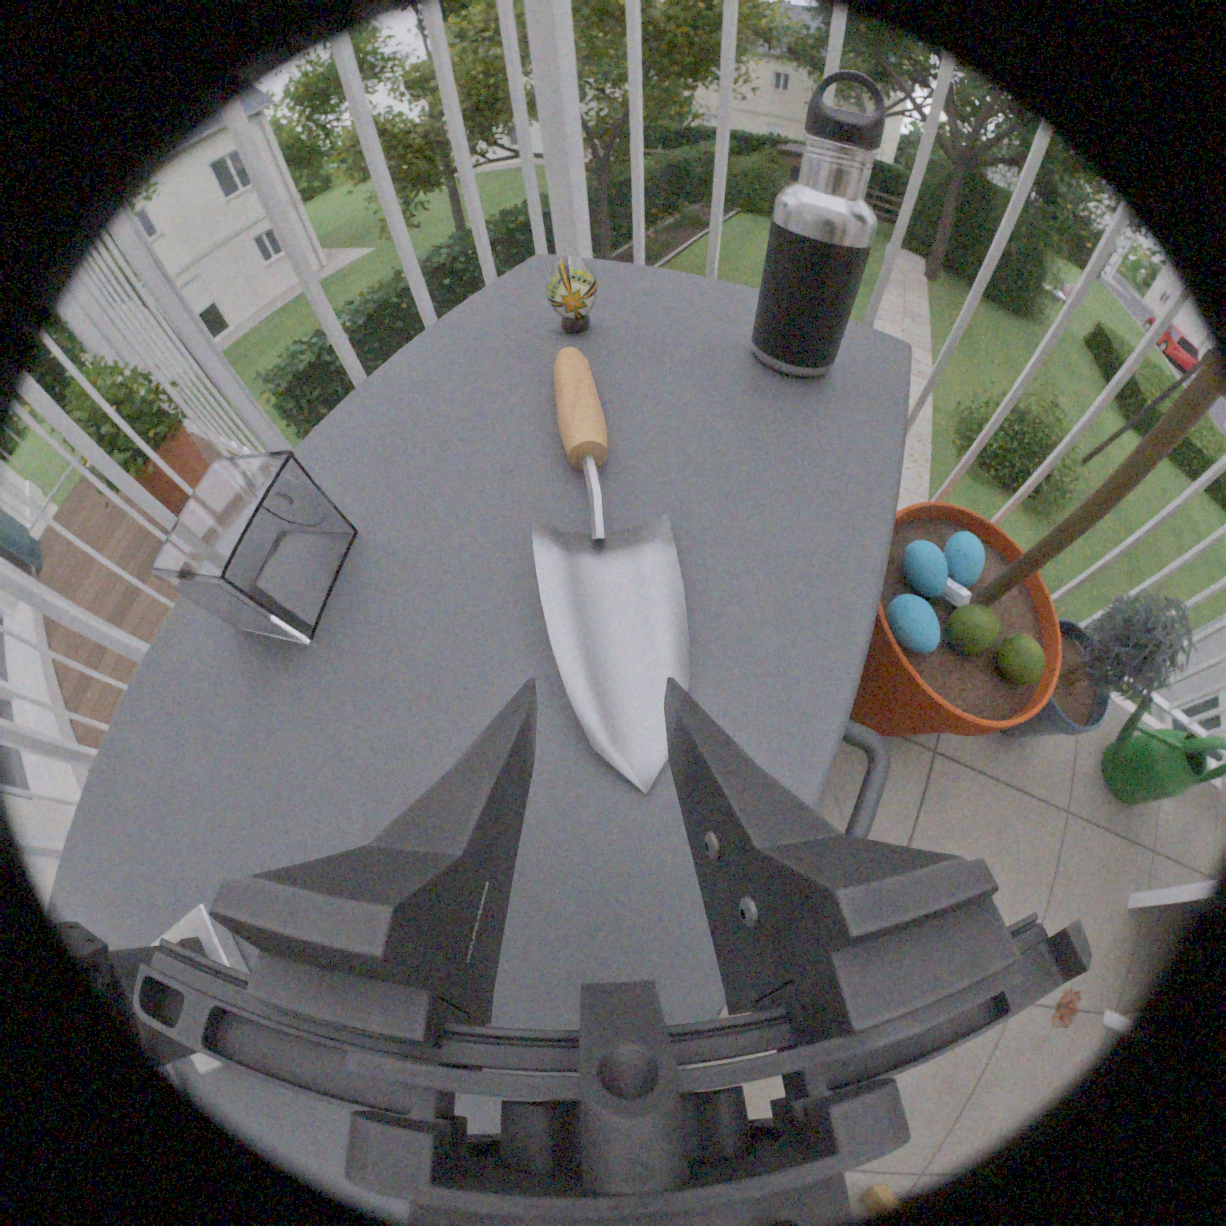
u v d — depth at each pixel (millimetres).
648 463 261
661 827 176
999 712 435
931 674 462
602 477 257
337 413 307
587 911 162
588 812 180
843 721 192
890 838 617
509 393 297
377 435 288
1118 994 377
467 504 253
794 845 62
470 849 64
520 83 264
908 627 438
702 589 223
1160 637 331
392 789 184
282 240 208
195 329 186
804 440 268
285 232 203
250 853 167
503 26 196
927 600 503
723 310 345
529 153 347
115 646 210
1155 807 543
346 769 188
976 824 607
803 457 261
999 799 620
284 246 213
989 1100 353
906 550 490
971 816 615
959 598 470
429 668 210
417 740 194
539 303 361
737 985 69
